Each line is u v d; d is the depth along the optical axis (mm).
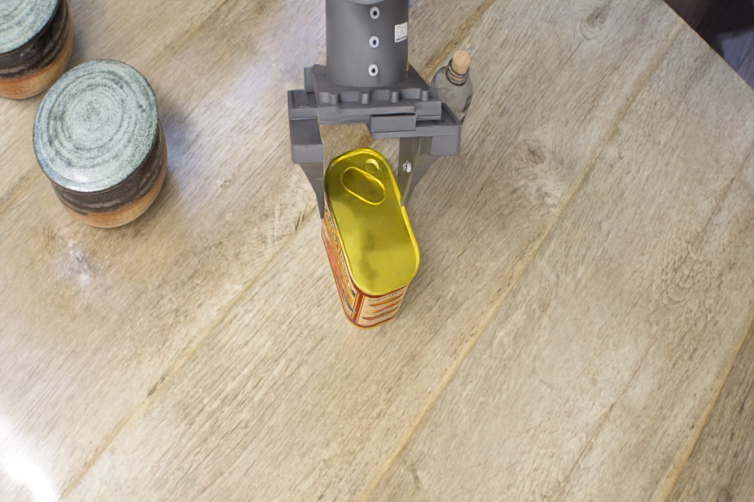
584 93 680
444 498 539
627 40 711
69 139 503
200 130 618
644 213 643
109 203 521
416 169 479
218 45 650
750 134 693
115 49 636
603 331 599
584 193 642
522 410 568
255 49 652
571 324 598
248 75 642
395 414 556
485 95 665
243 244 588
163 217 588
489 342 584
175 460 525
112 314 556
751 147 687
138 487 515
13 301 549
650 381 589
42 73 569
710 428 581
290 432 542
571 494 550
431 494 539
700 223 648
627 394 583
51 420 523
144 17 651
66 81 522
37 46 552
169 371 547
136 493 514
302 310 575
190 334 558
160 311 561
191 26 653
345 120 418
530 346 587
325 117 415
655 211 646
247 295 574
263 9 669
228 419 540
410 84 432
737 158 680
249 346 560
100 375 539
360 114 410
